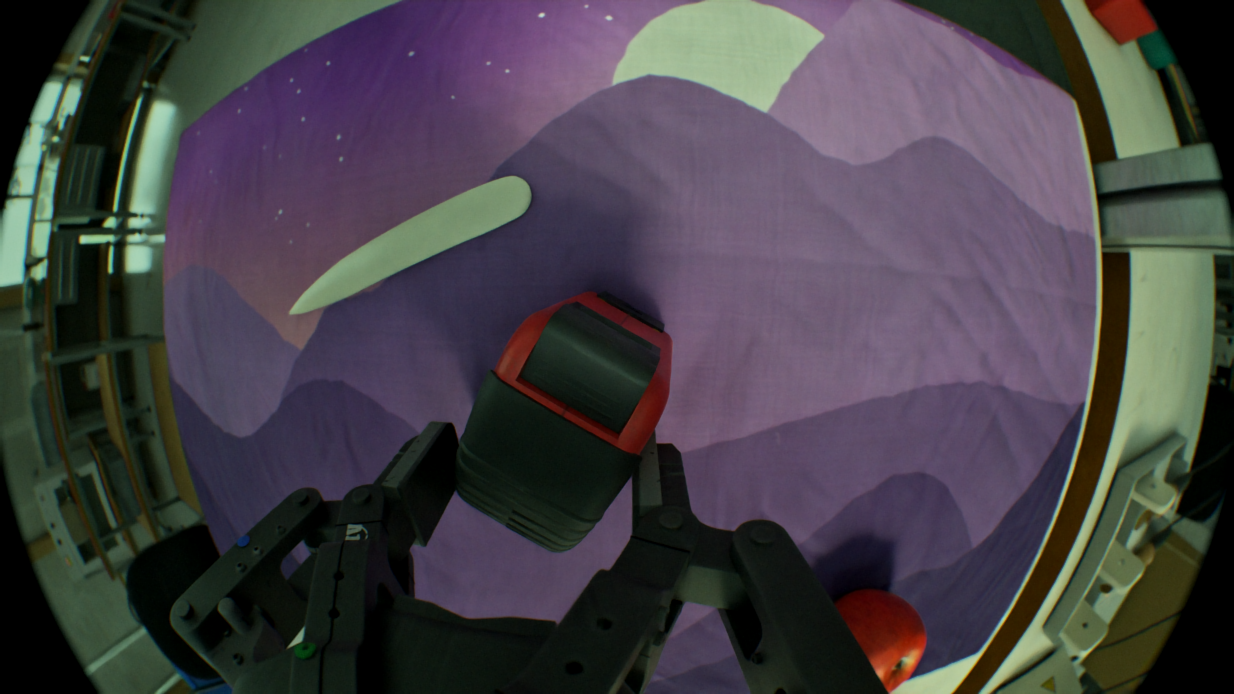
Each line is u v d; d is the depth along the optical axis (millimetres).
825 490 162
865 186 143
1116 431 129
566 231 160
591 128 153
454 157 160
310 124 166
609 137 153
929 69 128
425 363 174
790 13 134
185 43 990
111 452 639
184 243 192
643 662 59
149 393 1320
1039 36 141
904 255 145
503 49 151
